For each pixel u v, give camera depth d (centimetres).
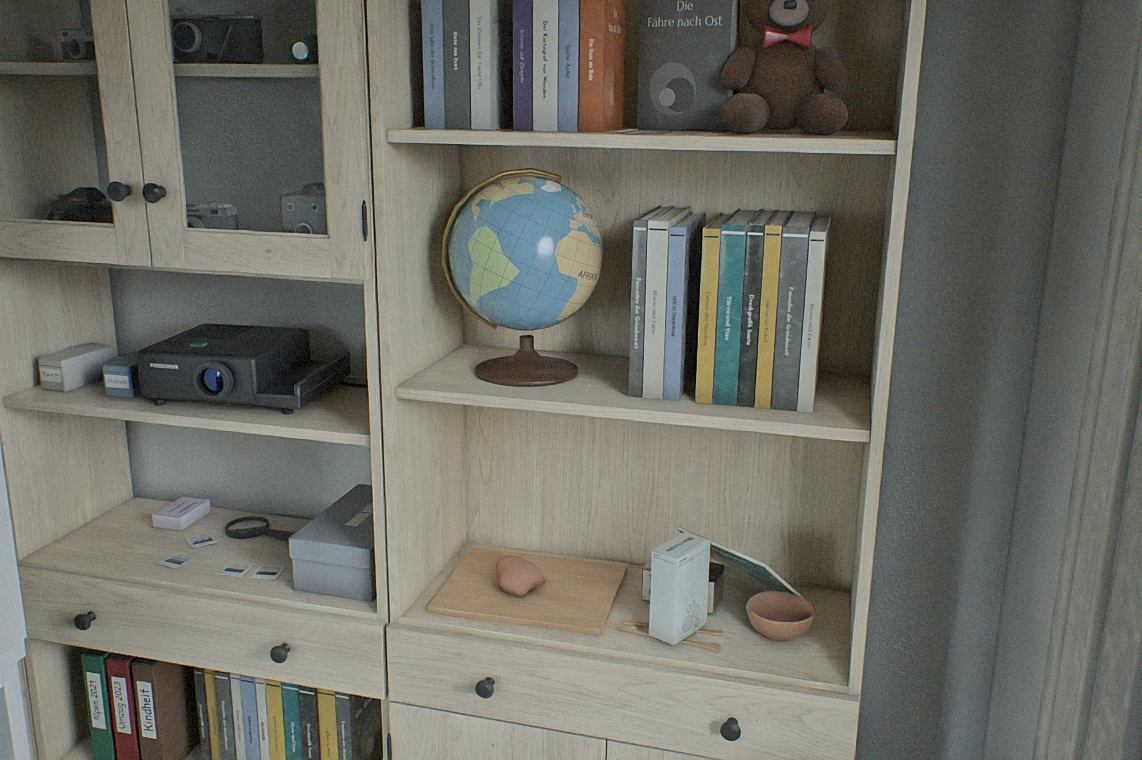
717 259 150.9
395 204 158.6
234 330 194.4
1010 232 163.9
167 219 163.7
